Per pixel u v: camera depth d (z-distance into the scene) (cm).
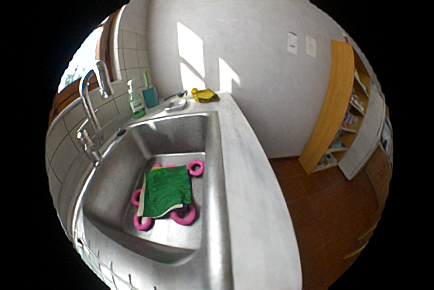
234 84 71.7
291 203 88.7
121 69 28.8
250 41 46.8
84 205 8.4
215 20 34.7
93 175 14.9
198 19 33.0
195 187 34.1
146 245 13.4
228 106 41.9
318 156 92.9
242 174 16.9
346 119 55.5
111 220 16.1
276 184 15.0
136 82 44.9
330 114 67.0
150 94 47.1
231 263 7.3
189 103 48.8
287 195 96.6
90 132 19.9
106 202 17.0
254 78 67.8
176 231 22.7
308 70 54.9
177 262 7.9
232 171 17.5
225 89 74.4
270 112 88.1
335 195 78.5
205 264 7.1
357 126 58.8
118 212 20.6
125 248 6.4
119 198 23.0
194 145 44.2
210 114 35.1
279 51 49.3
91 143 15.2
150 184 32.5
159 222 24.1
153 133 38.9
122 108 38.2
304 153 120.3
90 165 17.9
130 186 30.0
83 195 9.6
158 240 19.7
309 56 44.9
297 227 67.8
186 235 22.1
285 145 116.9
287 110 85.8
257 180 15.9
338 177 97.0
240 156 20.0
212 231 10.3
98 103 21.6
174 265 6.6
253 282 5.0
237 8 25.5
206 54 54.6
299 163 129.4
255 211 12.2
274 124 96.9
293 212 80.7
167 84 67.1
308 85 65.1
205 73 64.8
